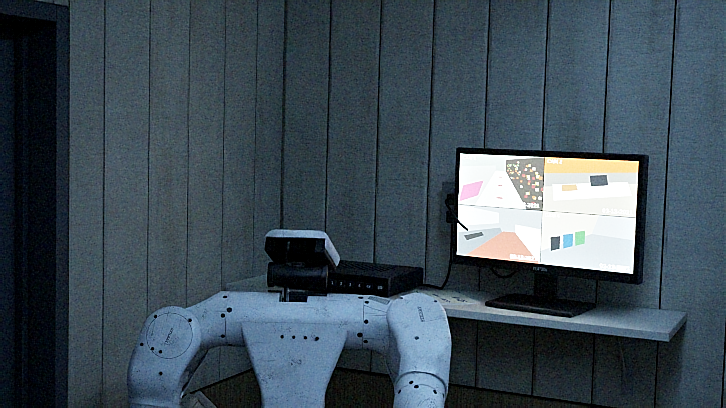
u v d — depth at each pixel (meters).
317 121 2.523
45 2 1.785
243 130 2.400
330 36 2.495
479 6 2.321
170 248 2.162
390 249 2.457
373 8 2.438
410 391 1.649
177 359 1.751
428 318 1.749
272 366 1.782
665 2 2.142
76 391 1.918
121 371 2.036
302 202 2.557
